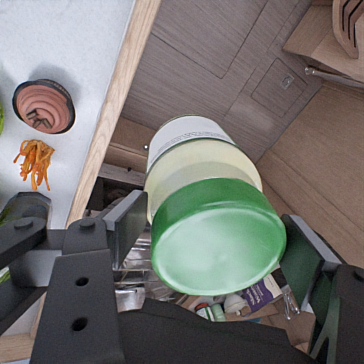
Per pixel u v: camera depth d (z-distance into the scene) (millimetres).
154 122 1282
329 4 981
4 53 229
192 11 975
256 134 1569
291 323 1277
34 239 62
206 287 101
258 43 1148
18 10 211
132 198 96
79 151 327
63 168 338
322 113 1389
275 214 80
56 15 221
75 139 313
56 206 384
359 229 1090
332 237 1191
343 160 1227
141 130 1171
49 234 70
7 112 266
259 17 1067
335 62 979
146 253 660
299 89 1414
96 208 640
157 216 90
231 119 1421
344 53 956
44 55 239
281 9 1070
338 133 1280
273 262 94
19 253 58
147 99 1181
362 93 1216
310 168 1379
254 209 76
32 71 246
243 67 1212
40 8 214
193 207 76
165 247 84
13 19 214
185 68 1129
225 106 1344
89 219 69
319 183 1312
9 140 288
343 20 852
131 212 87
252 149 1659
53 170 336
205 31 1042
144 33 236
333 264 65
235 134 1514
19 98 227
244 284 102
